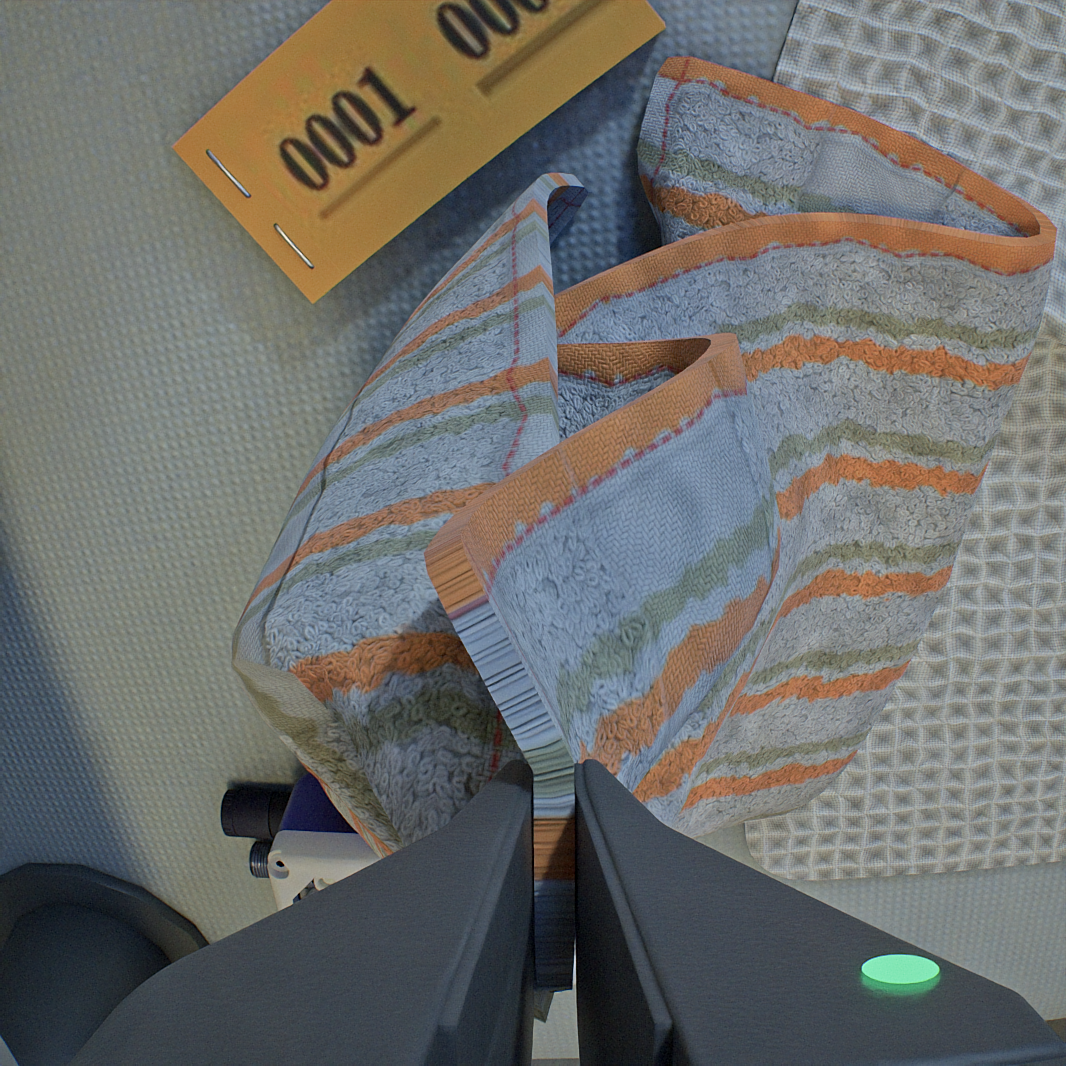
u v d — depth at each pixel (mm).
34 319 313
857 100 267
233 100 270
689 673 156
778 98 262
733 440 172
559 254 295
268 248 288
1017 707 345
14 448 332
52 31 274
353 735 154
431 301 249
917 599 308
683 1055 62
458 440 189
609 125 278
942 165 265
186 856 404
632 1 253
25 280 307
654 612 154
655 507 157
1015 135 267
